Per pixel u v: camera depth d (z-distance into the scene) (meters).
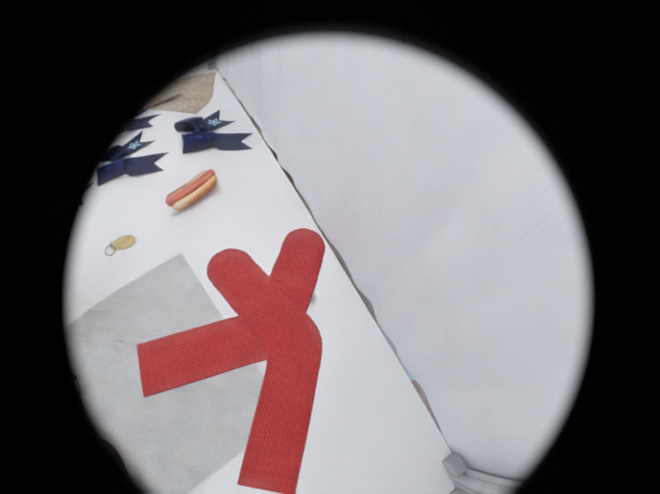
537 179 0.146
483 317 0.243
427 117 0.205
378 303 0.443
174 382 0.353
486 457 0.308
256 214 0.506
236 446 0.339
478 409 0.302
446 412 0.373
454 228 0.238
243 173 0.546
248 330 0.407
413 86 0.201
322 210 0.477
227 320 0.405
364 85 0.245
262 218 0.505
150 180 0.496
